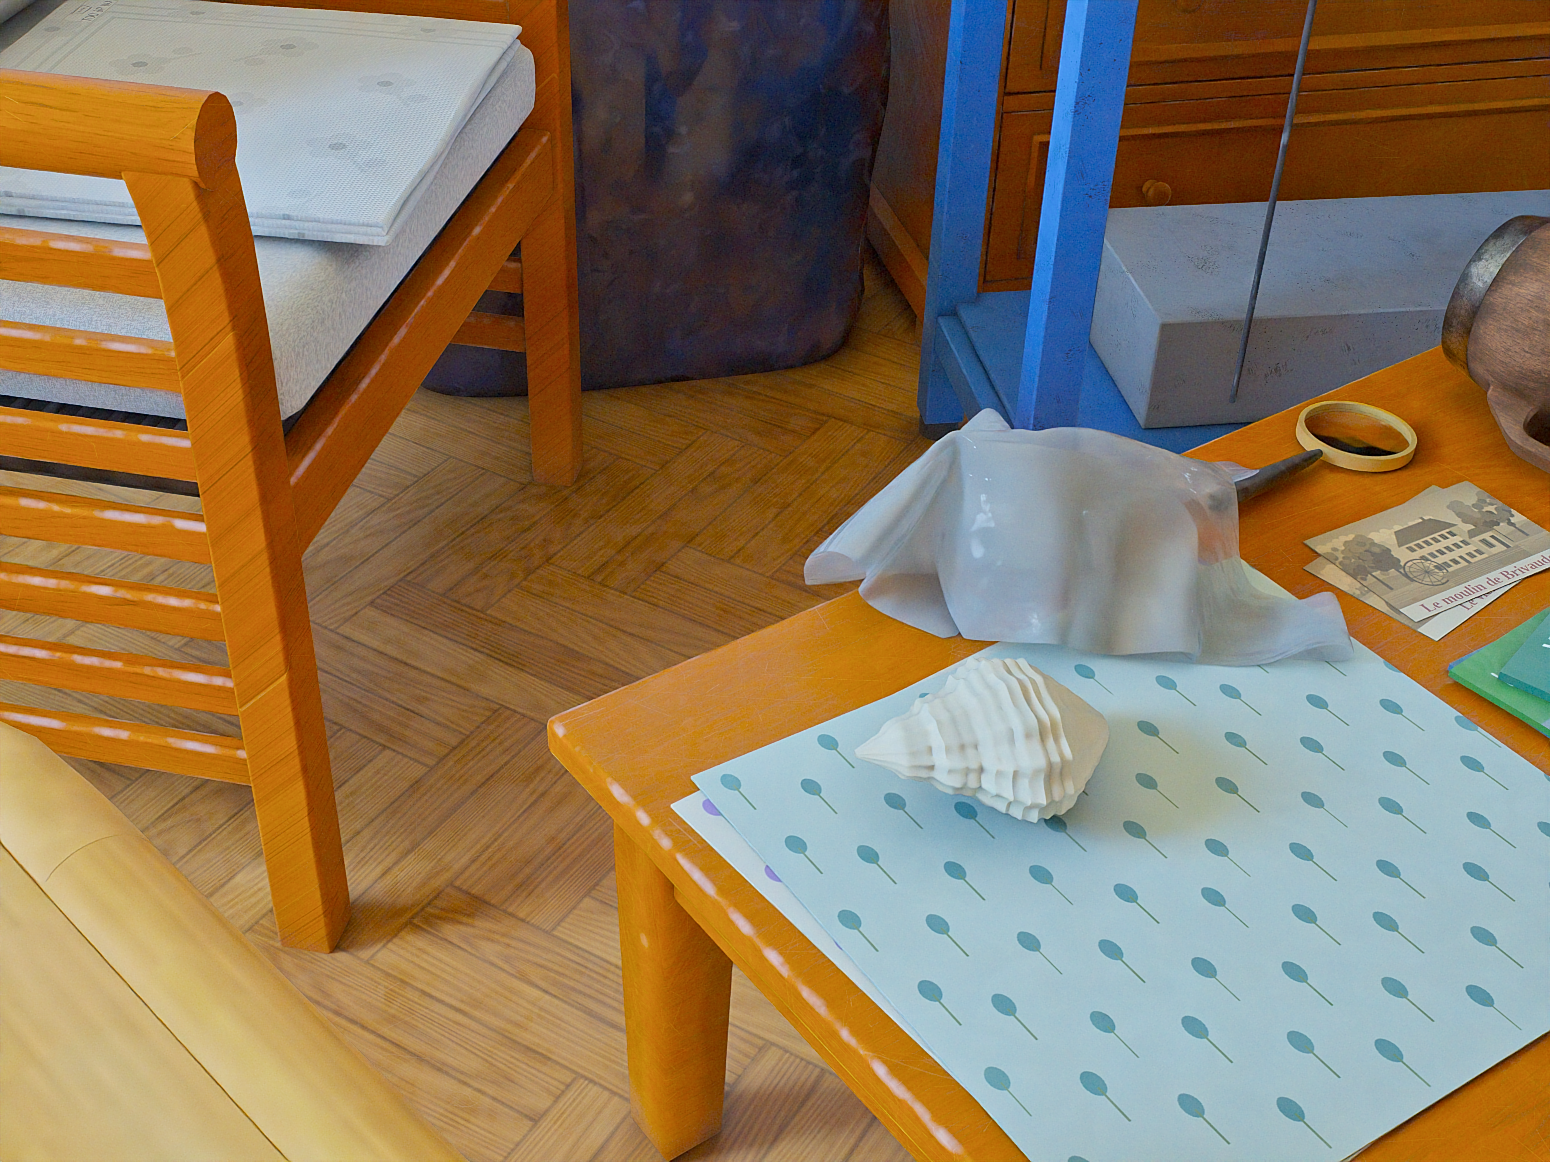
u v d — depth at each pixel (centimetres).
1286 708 100.1
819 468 177.2
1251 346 152.6
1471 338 121.9
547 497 171.8
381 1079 39.1
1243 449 121.6
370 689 149.2
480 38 138.6
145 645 152.8
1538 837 92.7
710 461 177.6
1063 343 142.0
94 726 120.9
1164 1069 80.4
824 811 92.6
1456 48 184.2
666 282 181.0
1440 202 169.7
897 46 194.7
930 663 102.7
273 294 110.4
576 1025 122.6
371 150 121.8
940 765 89.1
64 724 121.1
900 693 100.1
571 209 159.6
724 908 87.9
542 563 163.6
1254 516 115.3
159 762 121.2
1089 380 162.2
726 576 162.9
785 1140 115.8
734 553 165.7
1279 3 176.7
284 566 109.3
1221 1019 82.7
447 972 125.8
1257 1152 77.1
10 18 143.7
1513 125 191.1
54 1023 39.9
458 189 132.1
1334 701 100.7
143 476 111.0
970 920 87.0
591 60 166.3
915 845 90.9
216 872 132.6
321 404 117.7
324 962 126.2
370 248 118.2
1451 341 123.8
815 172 179.4
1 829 44.4
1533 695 100.9
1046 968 84.8
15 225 115.5
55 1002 40.3
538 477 173.5
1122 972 84.8
